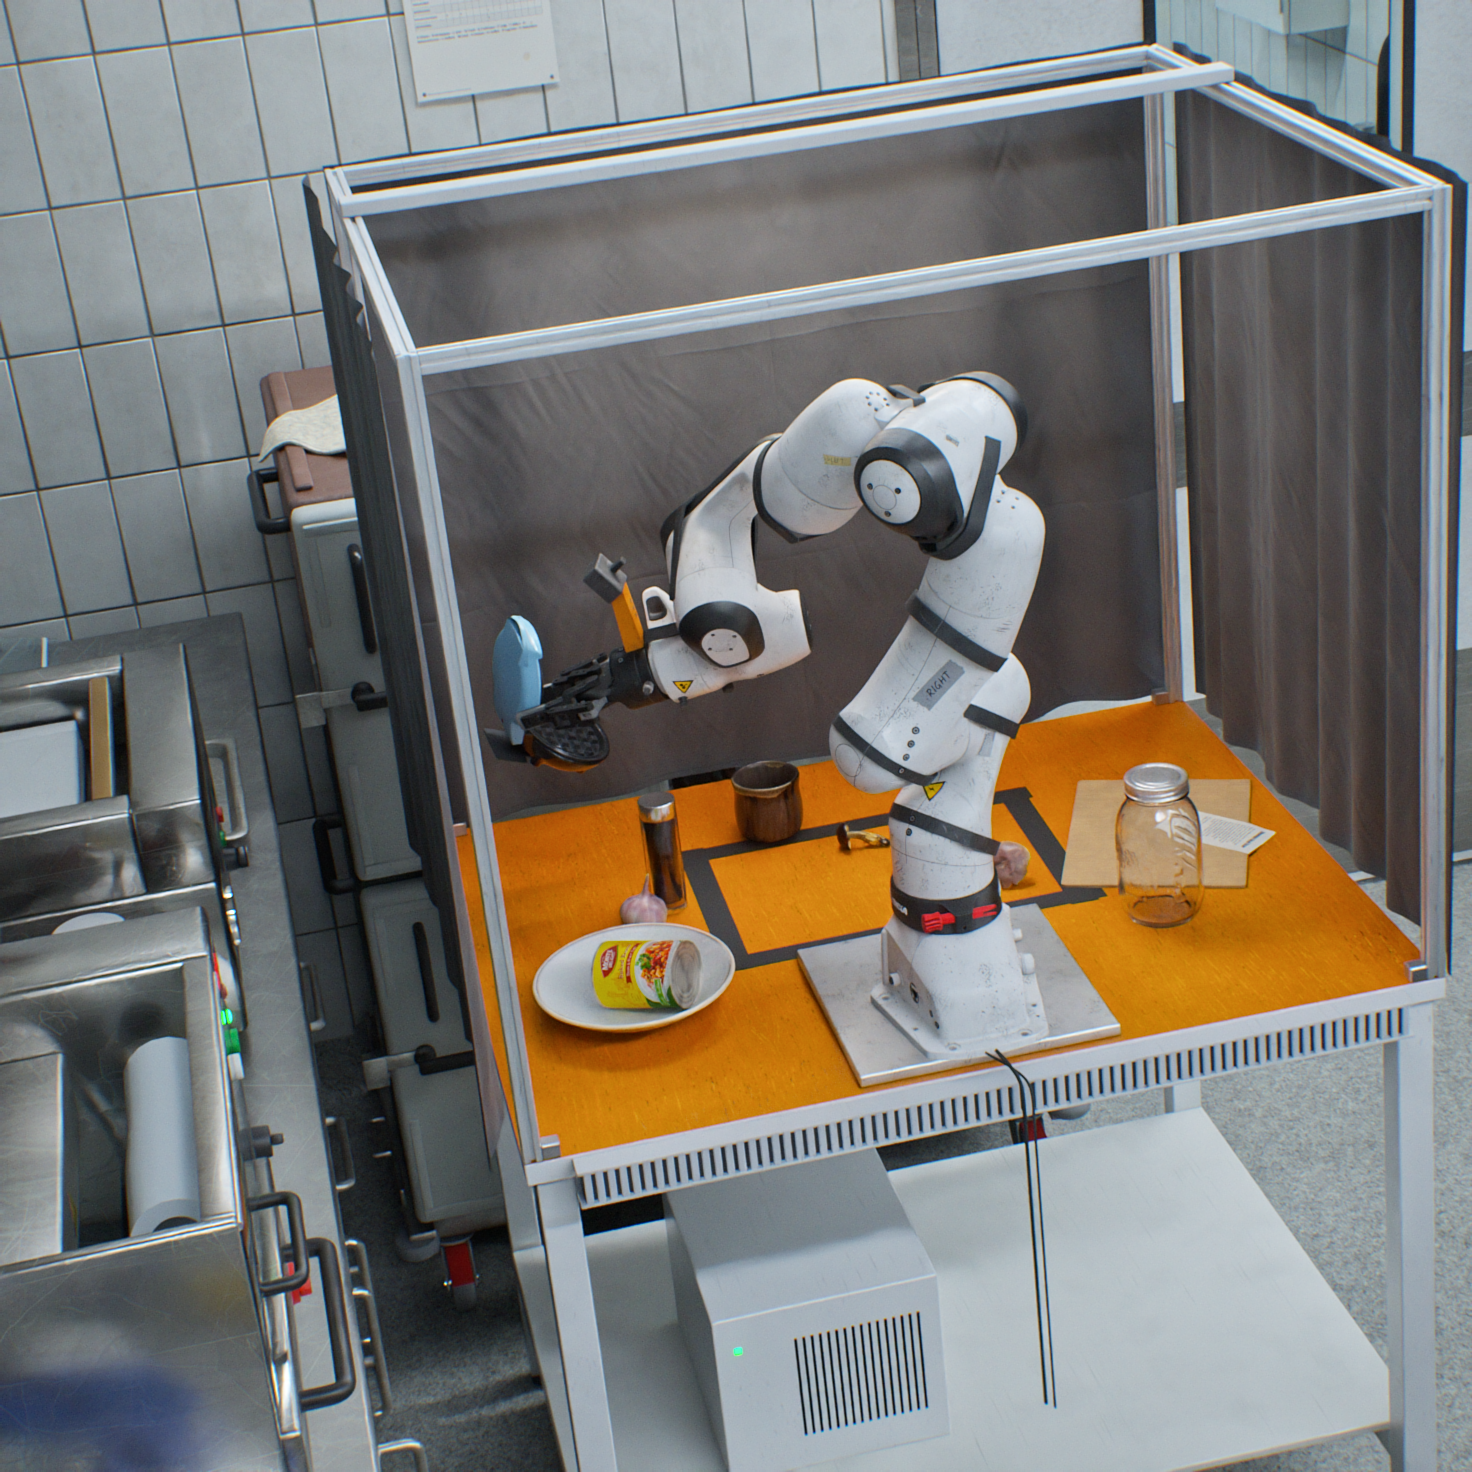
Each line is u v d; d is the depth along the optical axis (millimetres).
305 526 3517
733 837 3487
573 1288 2943
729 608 2982
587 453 3446
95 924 2746
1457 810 4928
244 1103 2422
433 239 3300
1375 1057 4440
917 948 2977
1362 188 2903
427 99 4034
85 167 3971
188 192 4016
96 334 4066
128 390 4107
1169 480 3590
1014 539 2715
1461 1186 4107
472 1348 3988
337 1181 4415
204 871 2960
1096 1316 3539
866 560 3592
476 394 3383
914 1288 3267
